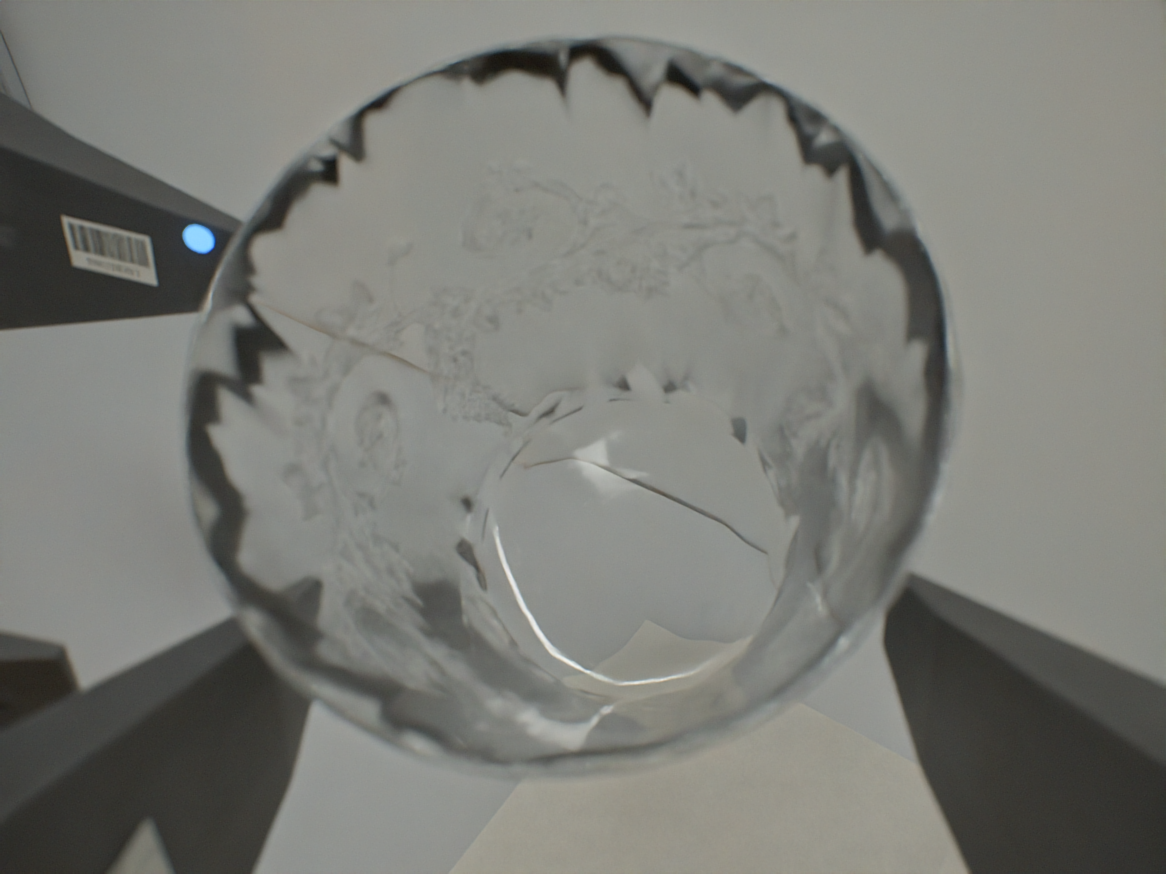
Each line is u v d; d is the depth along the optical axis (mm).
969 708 84
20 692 89
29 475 324
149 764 73
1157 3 162
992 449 231
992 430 228
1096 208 186
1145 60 168
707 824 229
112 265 150
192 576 289
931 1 182
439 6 253
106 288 154
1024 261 201
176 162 375
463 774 239
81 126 403
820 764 240
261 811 90
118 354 377
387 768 241
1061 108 180
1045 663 76
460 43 256
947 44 185
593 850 224
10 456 331
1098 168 182
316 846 226
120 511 310
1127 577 230
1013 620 86
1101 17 168
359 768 241
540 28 239
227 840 84
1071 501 227
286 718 95
